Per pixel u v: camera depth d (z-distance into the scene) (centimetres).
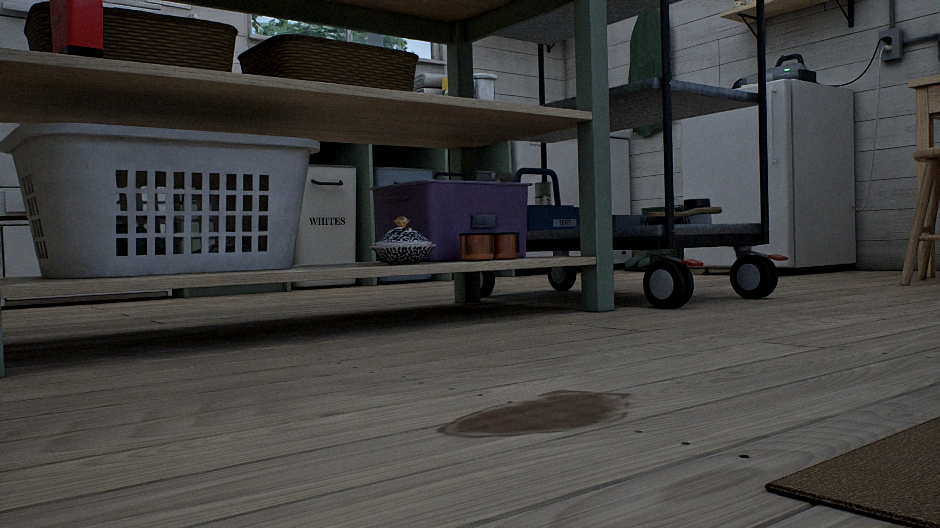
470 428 74.8
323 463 64.4
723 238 209.9
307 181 344.8
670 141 192.8
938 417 71.3
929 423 69.0
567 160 436.0
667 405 82.6
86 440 75.0
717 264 357.4
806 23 380.2
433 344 140.0
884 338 129.1
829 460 58.8
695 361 111.3
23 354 144.6
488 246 178.4
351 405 87.8
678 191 446.9
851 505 49.1
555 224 252.9
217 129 187.7
